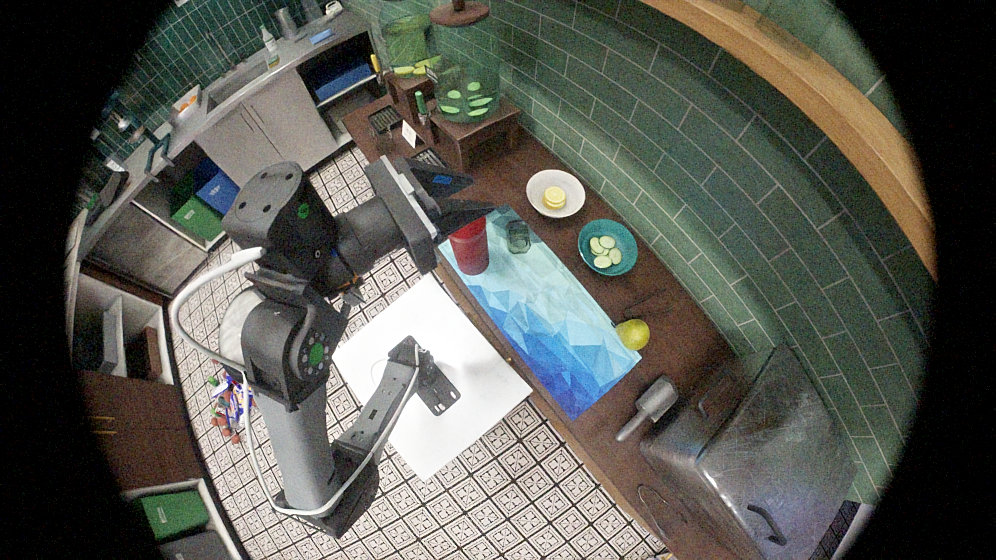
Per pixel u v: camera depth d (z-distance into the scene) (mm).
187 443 1171
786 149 309
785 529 290
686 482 428
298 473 220
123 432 770
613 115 581
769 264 447
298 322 193
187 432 1221
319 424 234
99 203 888
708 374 595
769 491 321
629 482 558
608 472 569
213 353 168
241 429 1353
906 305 214
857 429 347
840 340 350
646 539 1174
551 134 810
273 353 179
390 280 1693
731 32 176
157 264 1384
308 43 1270
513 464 1354
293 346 186
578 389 636
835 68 181
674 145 500
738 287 548
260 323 185
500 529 1230
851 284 299
